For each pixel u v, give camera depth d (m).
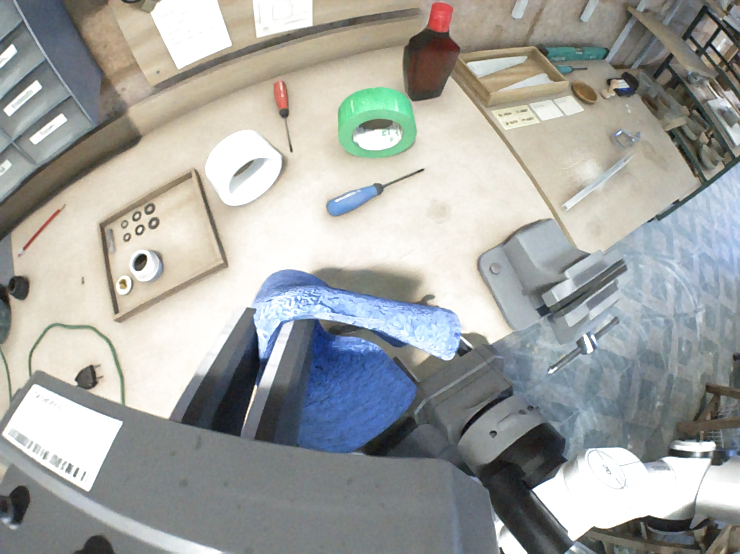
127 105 0.508
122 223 0.505
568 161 0.728
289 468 0.051
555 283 0.419
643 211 0.707
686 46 0.767
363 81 0.629
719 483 0.195
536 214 0.559
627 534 0.952
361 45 0.638
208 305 0.481
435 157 0.579
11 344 0.421
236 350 0.092
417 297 0.503
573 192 0.701
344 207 0.513
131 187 0.534
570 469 0.225
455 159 0.581
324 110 0.600
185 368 0.450
